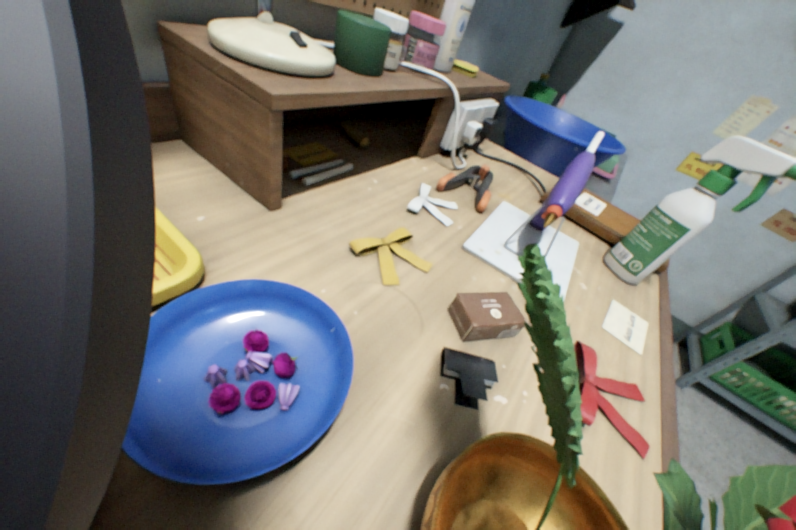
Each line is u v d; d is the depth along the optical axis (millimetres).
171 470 160
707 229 1577
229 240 318
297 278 308
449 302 344
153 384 195
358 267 343
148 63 361
